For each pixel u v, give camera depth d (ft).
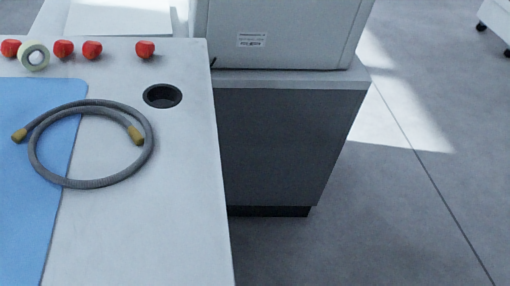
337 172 5.143
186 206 1.771
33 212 1.723
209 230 1.685
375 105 6.126
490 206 4.796
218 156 1.991
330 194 4.887
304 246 4.371
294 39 3.108
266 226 4.546
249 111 3.470
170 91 2.401
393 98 6.256
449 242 4.435
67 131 2.086
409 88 6.448
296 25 3.024
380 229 4.541
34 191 1.804
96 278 1.526
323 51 3.183
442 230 4.545
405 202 4.818
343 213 4.690
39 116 2.100
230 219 4.605
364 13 2.956
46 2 4.136
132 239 1.649
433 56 7.136
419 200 4.843
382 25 7.912
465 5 8.595
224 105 3.423
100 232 1.670
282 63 3.262
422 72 6.775
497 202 4.840
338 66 3.286
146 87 2.383
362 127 5.764
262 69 3.335
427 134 5.680
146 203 1.780
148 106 2.258
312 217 4.643
